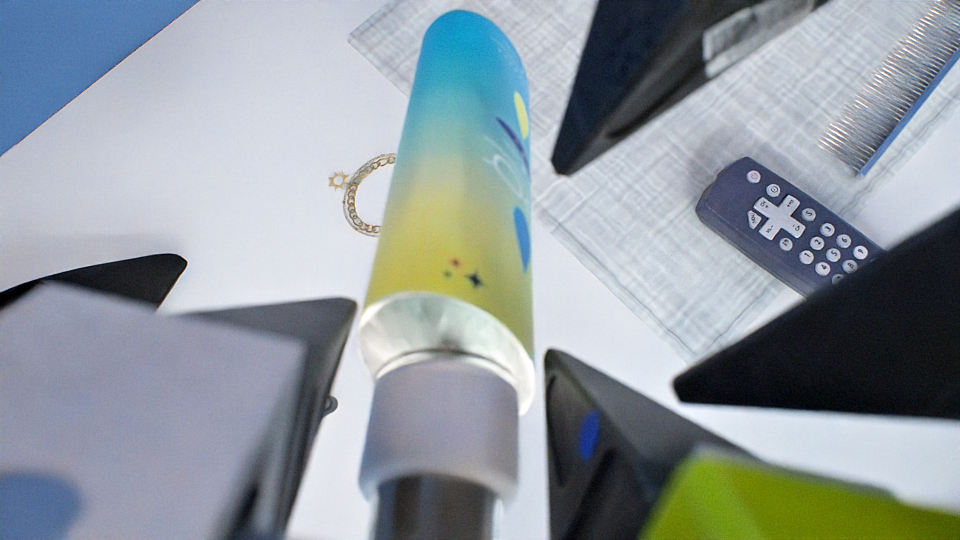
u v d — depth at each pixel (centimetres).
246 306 9.1
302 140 42.0
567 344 36.5
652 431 8.2
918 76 39.4
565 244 38.2
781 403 7.2
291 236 40.1
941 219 5.6
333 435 36.2
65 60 42.2
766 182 36.0
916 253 5.7
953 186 37.3
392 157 40.9
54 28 40.0
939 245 5.6
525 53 42.4
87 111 44.3
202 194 41.5
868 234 36.9
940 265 5.6
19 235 41.9
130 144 43.2
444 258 11.1
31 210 42.4
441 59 15.9
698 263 37.2
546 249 38.3
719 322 36.1
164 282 37.5
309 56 44.0
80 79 44.0
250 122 42.8
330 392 9.9
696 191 38.5
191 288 39.6
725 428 34.4
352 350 37.6
